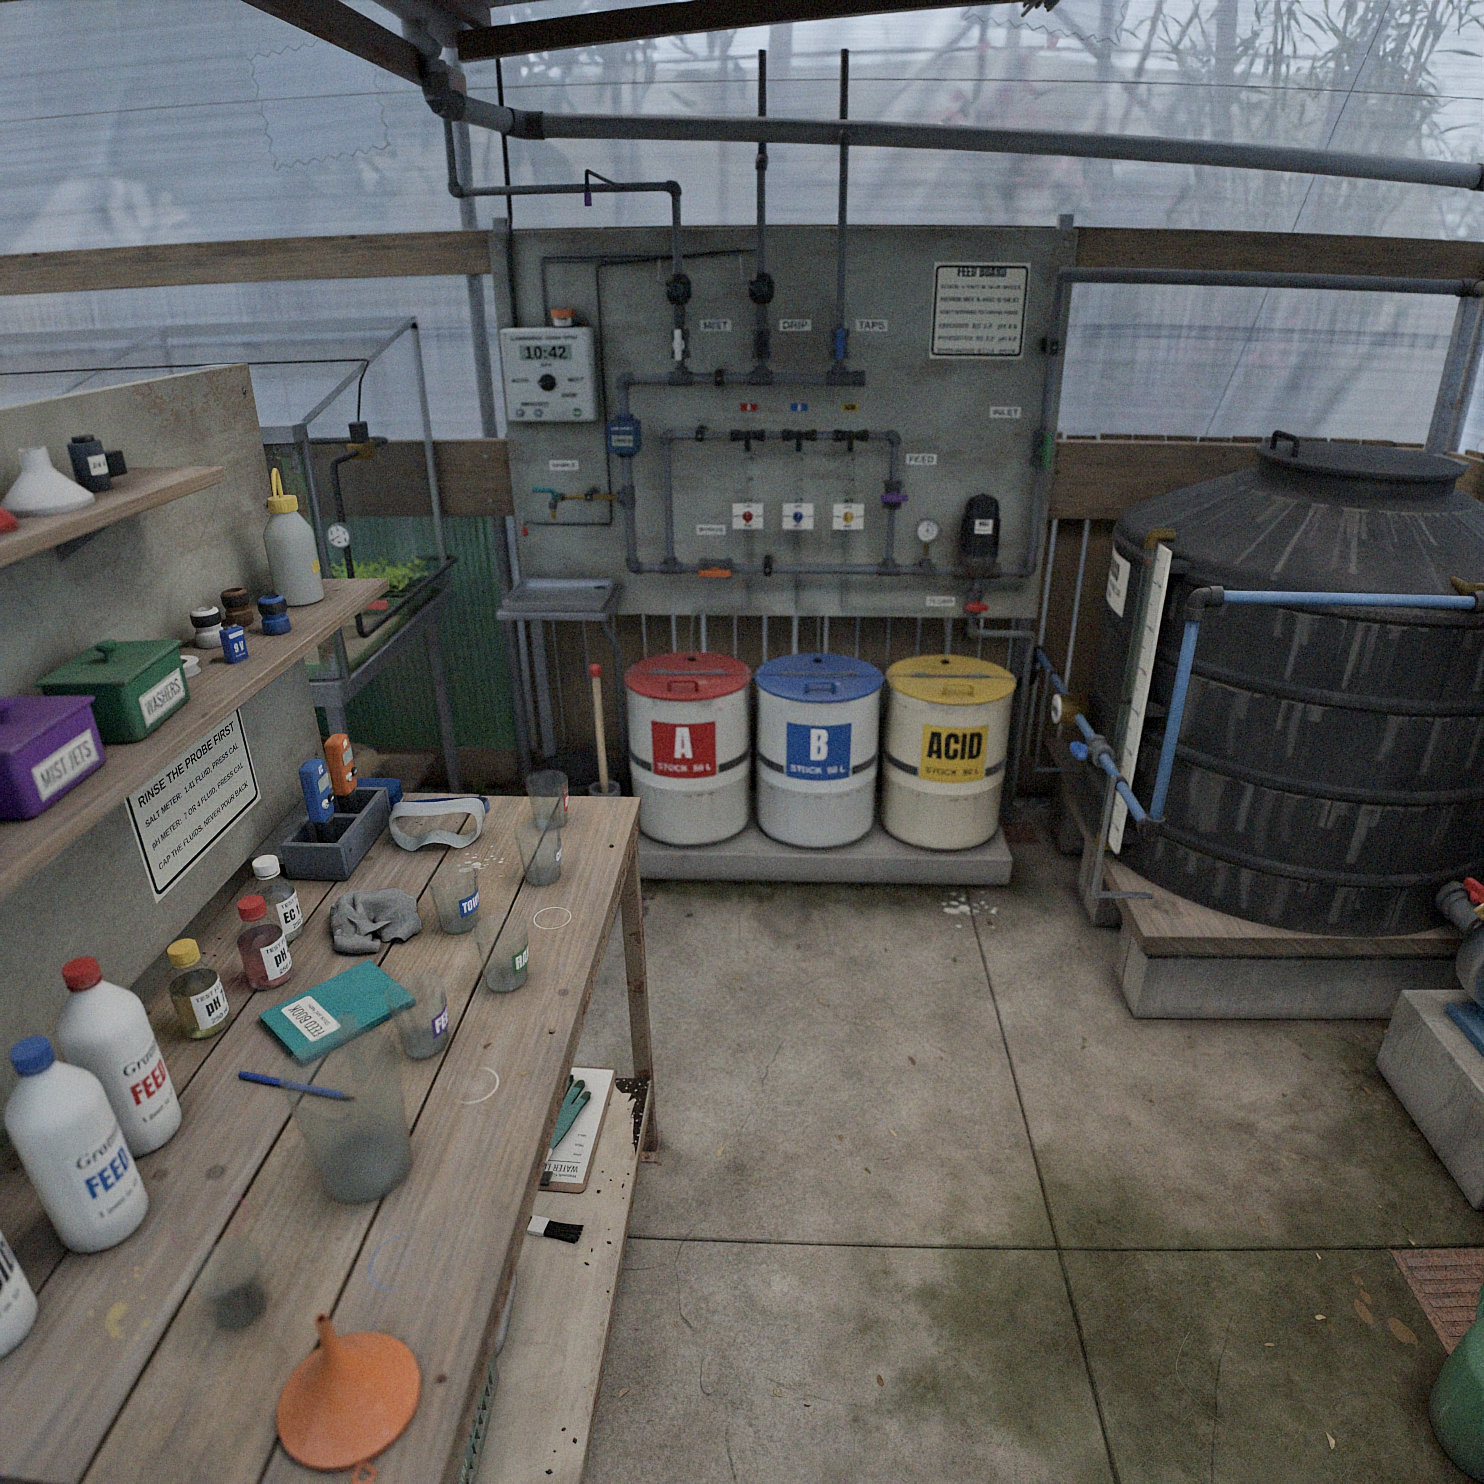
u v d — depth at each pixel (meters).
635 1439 1.580
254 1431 0.790
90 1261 0.932
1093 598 3.280
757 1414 1.618
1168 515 2.438
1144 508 2.578
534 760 3.636
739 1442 1.576
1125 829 2.563
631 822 1.722
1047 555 3.225
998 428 2.915
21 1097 0.872
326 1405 0.774
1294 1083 2.286
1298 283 2.608
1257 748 2.223
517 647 3.406
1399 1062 2.226
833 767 2.941
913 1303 1.803
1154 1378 1.658
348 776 1.622
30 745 0.902
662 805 3.034
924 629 3.354
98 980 0.993
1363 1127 2.156
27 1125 0.866
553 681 3.499
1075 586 3.267
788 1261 1.888
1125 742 2.490
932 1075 2.337
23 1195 1.000
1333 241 2.694
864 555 3.099
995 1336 1.740
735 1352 1.720
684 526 3.086
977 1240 1.924
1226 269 2.743
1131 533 2.457
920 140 2.580
